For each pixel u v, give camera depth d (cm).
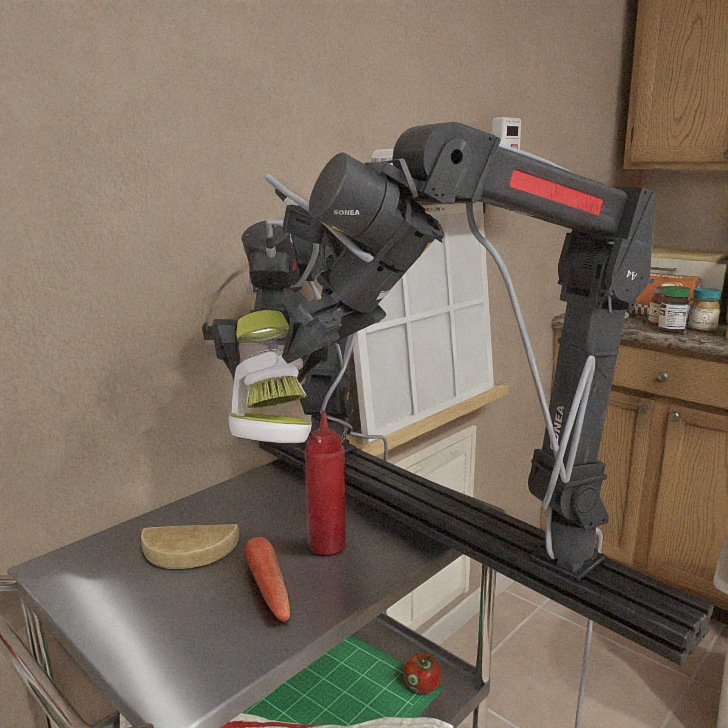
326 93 122.8
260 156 114.7
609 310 67.2
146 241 102.0
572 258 72.9
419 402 152.1
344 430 114.3
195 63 102.2
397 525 99.0
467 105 155.2
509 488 209.5
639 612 72.6
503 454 202.1
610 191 66.8
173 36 98.6
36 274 90.8
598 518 77.1
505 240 179.1
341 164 55.4
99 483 104.1
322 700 110.4
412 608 178.3
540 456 78.2
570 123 193.3
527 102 174.0
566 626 201.1
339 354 101.3
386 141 137.2
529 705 171.2
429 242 59.4
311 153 123.0
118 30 92.4
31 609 83.6
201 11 101.1
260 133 113.7
